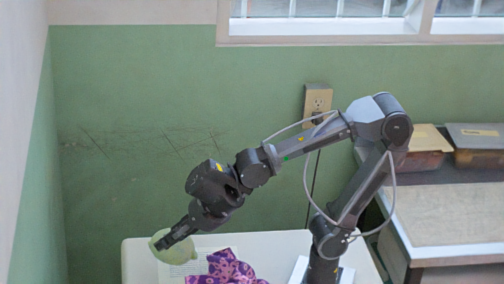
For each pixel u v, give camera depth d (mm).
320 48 1931
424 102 2068
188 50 1876
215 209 1420
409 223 1808
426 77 2027
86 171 2013
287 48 1917
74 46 1824
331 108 2031
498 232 1800
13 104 1160
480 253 1730
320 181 2153
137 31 1829
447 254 1719
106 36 1823
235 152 2056
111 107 1925
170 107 1952
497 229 1810
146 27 1827
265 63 1929
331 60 1955
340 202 1496
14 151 1157
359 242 1736
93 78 1875
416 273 1763
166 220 2139
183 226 1459
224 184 1389
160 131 1985
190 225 1455
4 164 1055
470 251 1734
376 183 1455
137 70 1883
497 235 1790
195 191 1372
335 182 2163
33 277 1354
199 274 1610
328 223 1506
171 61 1885
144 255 1651
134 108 1937
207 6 1824
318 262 1533
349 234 1487
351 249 1713
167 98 1937
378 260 2111
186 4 1813
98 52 1841
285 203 2175
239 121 2007
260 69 1936
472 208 1877
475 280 1948
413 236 1766
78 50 1831
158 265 1626
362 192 1460
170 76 1906
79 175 2016
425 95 2057
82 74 1865
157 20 1822
